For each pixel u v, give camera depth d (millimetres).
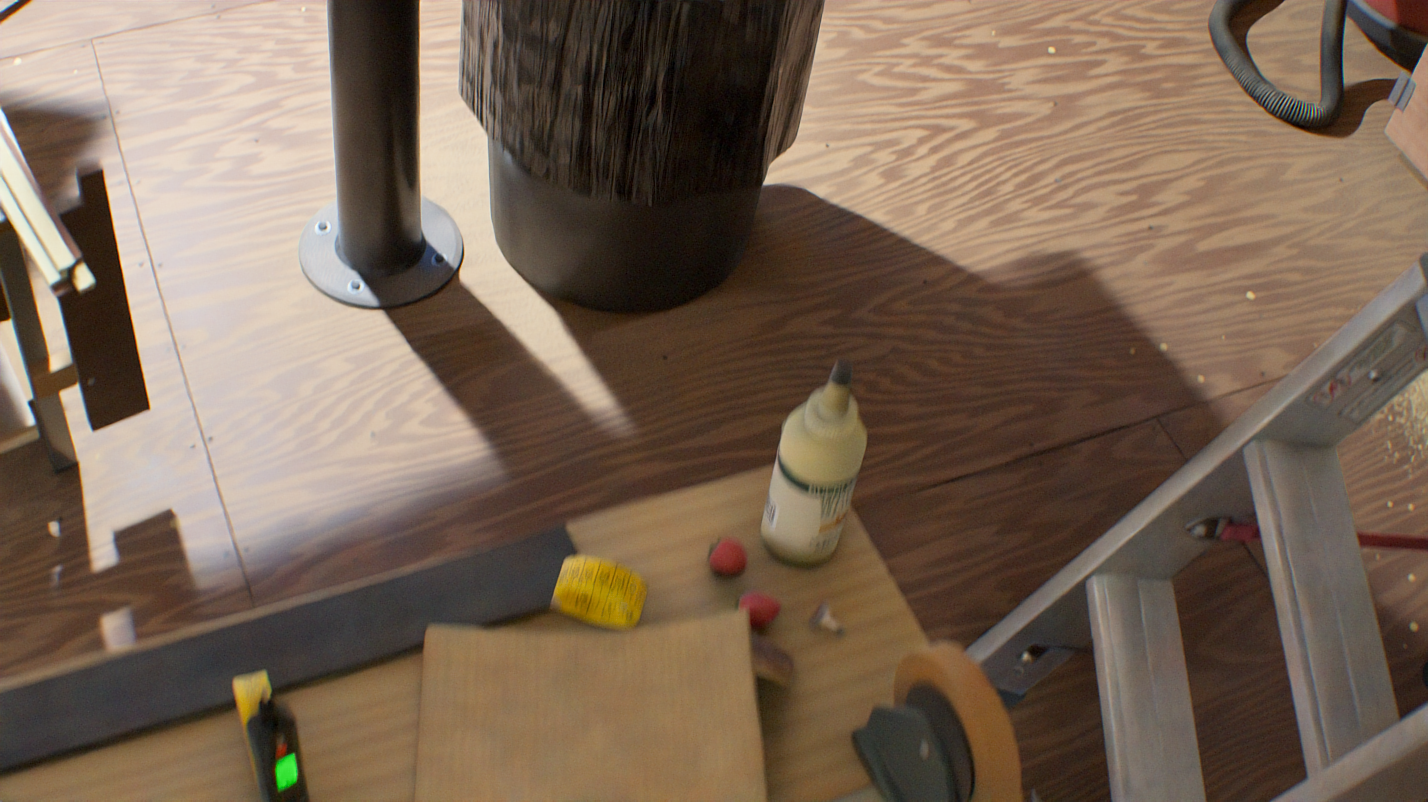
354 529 2084
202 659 1041
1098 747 1995
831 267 2445
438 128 2546
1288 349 2443
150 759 1001
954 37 2815
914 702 998
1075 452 2277
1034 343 2394
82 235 1779
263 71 2593
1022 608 1888
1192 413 2343
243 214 2397
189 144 2477
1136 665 1725
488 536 2098
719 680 1038
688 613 1108
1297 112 2751
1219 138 2730
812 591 1128
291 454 2144
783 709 1070
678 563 1132
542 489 2151
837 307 2397
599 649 1072
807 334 2360
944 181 2586
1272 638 2117
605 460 2189
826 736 1061
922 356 2356
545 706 1049
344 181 2224
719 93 2013
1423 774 1327
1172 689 1711
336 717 1034
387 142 2157
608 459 2191
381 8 1989
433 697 1044
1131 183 2633
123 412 2013
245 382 2208
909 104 2691
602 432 2217
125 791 986
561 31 1948
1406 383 1543
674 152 2060
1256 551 2203
